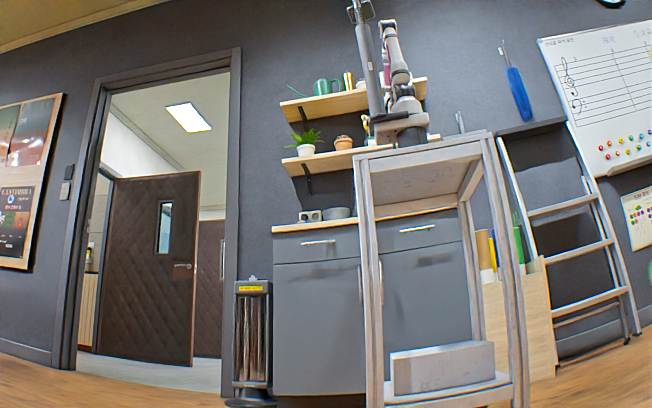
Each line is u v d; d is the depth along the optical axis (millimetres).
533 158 1810
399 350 1294
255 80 2691
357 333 1387
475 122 2040
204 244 5872
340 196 2111
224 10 3128
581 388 709
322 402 1323
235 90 2688
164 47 3138
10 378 1359
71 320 2254
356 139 2248
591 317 1274
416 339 1293
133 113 5103
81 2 3514
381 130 1280
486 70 2164
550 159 1767
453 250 1424
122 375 2272
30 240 2580
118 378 2095
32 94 3433
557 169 1724
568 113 1818
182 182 4435
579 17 2072
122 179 4737
